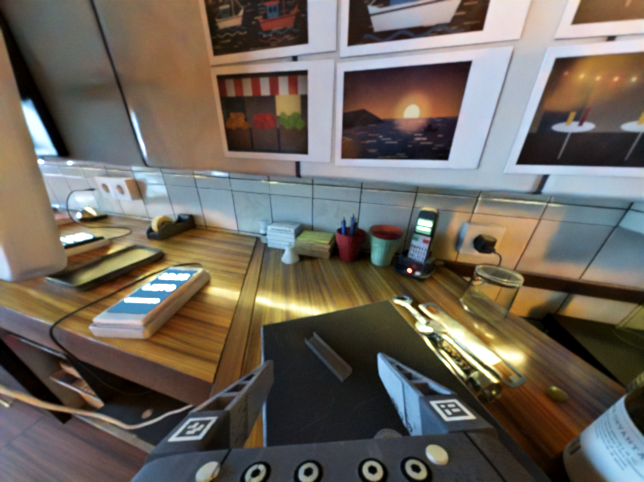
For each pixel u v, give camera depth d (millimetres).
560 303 552
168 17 125
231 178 663
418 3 94
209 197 718
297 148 136
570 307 549
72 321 339
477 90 101
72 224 767
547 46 90
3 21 153
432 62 101
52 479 818
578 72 90
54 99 175
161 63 138
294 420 143
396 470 53
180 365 278
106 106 164
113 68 148
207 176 684
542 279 521
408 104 111
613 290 489
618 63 86
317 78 117
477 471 51
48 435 944
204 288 438
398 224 580
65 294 401
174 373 277
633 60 84
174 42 130
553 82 93
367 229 611
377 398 159
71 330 323
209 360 286
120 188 789
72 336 326
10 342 734
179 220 763
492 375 238
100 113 168
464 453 57
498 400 253
